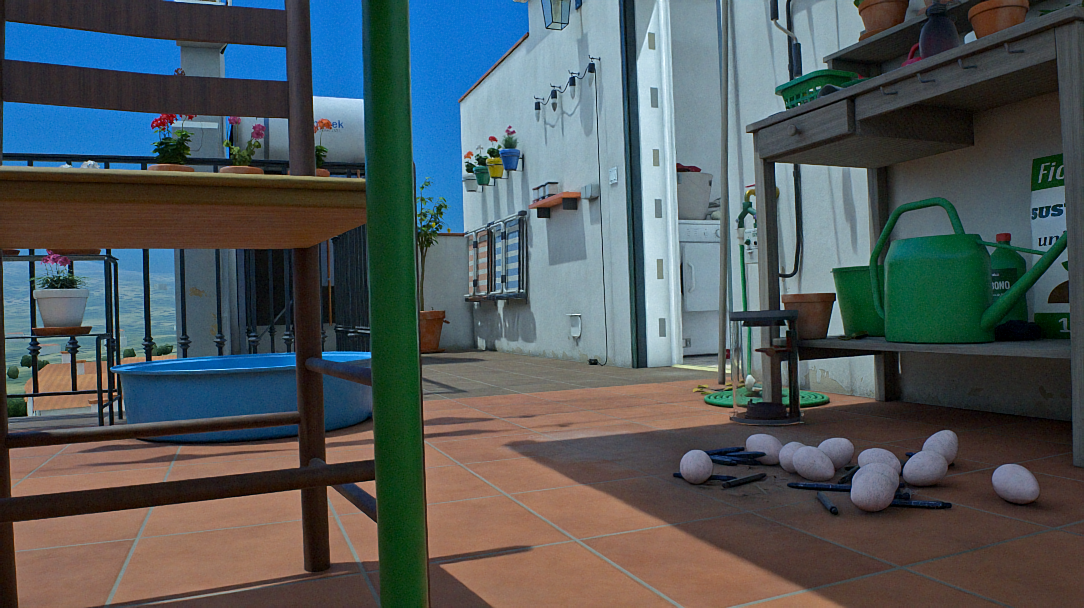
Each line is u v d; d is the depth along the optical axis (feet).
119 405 8.167
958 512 3.637
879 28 7.136
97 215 1.970
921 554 3.067
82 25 2.914
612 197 13.534
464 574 3.063
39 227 2.157
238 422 3.038
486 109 20.096
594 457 5.396
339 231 2.582
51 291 6.938
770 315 6.434
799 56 8.239
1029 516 3.501
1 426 2.665
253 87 3.161
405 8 1.620
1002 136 6.522
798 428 6.287
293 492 4.584
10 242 2.509
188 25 3.102
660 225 13.205
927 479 4.109
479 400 9.079
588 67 13.792
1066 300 5.491
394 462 1.583
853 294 6.968
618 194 13.318
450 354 19.112
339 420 7.052
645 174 13.109
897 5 7.051
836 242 8.475
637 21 13.106
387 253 1.585
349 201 2.031
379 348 1.590
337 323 14.800
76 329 7.053
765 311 6.441
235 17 3.167
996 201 6.604
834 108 6.180
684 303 14.516
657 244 13.175
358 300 12.248
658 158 13.209
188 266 11.104
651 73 13.192
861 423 6.404
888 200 7.758
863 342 6.092
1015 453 4.912
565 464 5.188
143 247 2.871
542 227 16.663
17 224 2.072
